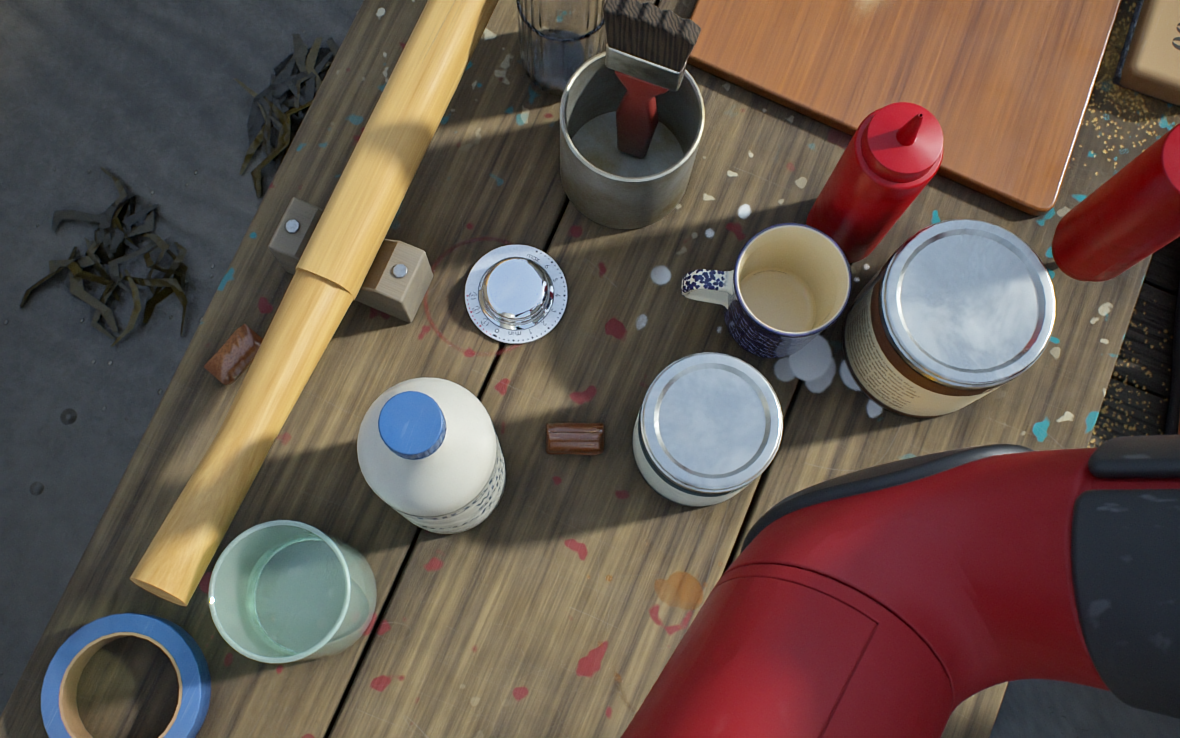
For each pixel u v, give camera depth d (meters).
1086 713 1.240
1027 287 0.797
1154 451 0.353
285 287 0.910
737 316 0.853
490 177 0.932
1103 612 0.346
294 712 0.847
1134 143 0.948
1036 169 0.927
